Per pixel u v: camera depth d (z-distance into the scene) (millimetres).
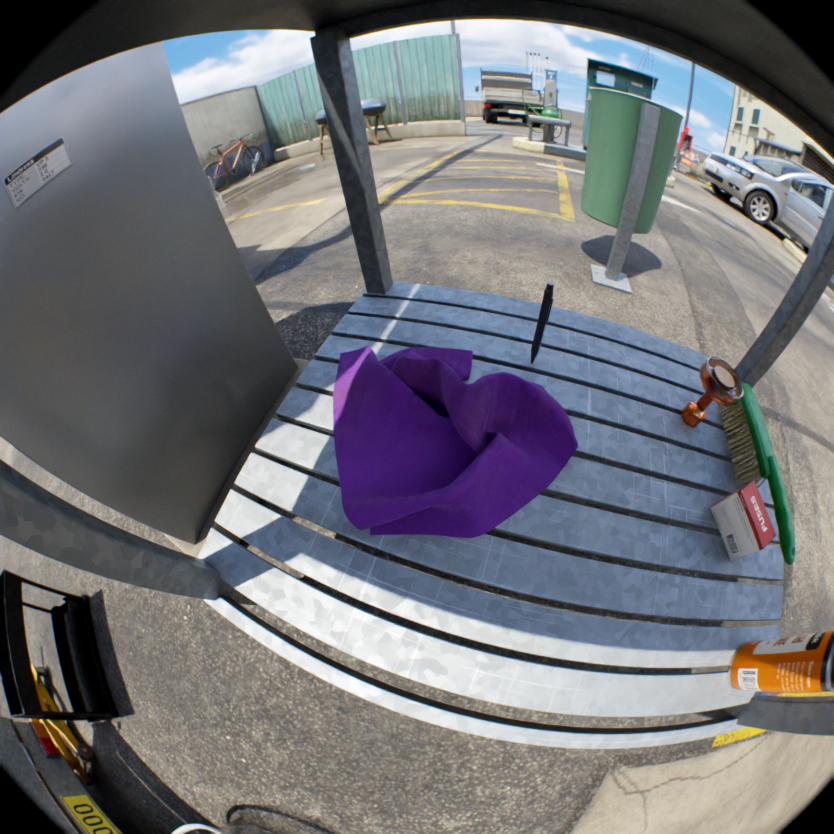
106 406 271
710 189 3371
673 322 825
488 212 1360
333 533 571
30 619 351
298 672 425
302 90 3369
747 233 1734
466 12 117
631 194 649
